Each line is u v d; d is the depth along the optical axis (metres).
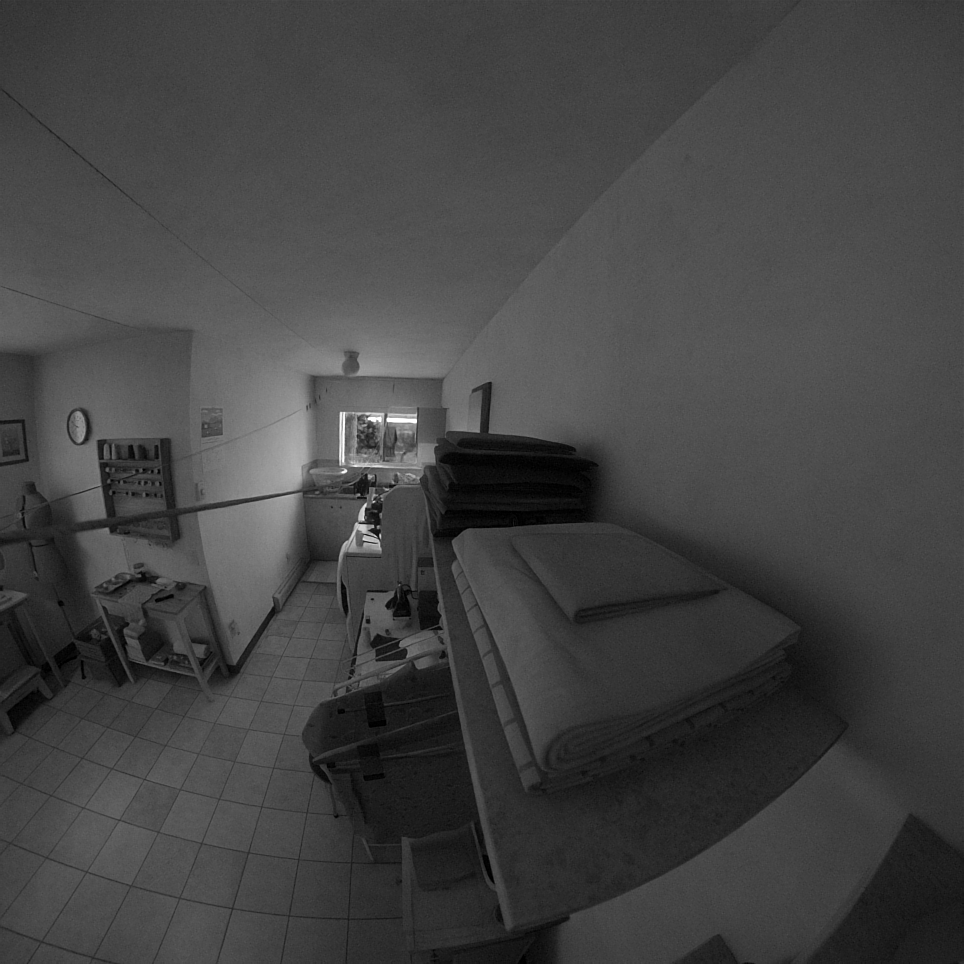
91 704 1.023
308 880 0.672
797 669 0.177
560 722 0.121
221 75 0.170
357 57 0.196
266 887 0.588
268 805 0.968
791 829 0.118
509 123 0.325
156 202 0.367
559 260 0.693
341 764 0.257
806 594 0.186
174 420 1.423
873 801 0.075
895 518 0.118
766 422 0.239
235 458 2.022
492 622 0.226
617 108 0.259
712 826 0.089
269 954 0.359
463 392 2.239
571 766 0.117
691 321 0.326
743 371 0.261
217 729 1.303
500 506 0.515
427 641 1.247
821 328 0.168
